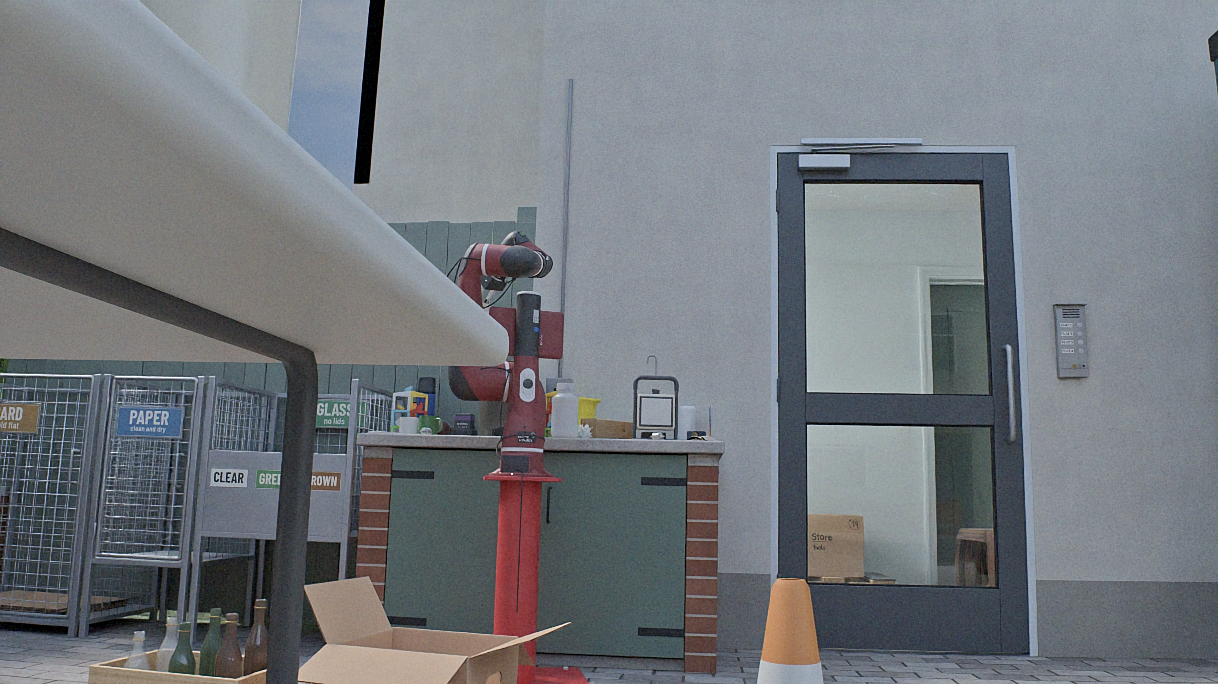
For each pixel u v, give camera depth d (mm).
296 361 682
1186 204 3780
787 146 3979
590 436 3417
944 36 3999
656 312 3902
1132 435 3642
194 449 3388
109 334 646
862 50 4021
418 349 677
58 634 3365
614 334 3902
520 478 2826
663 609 3156
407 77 6460
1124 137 3852
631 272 3941
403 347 669
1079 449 3652
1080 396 3687
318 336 630
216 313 553
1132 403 3663
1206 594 3510
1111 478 3621
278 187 339
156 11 431
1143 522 3581
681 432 3729
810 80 4018
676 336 3877
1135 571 3552
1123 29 3934
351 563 3845
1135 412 3656
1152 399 3659
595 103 4088
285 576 672
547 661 3187
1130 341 3706
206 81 284
